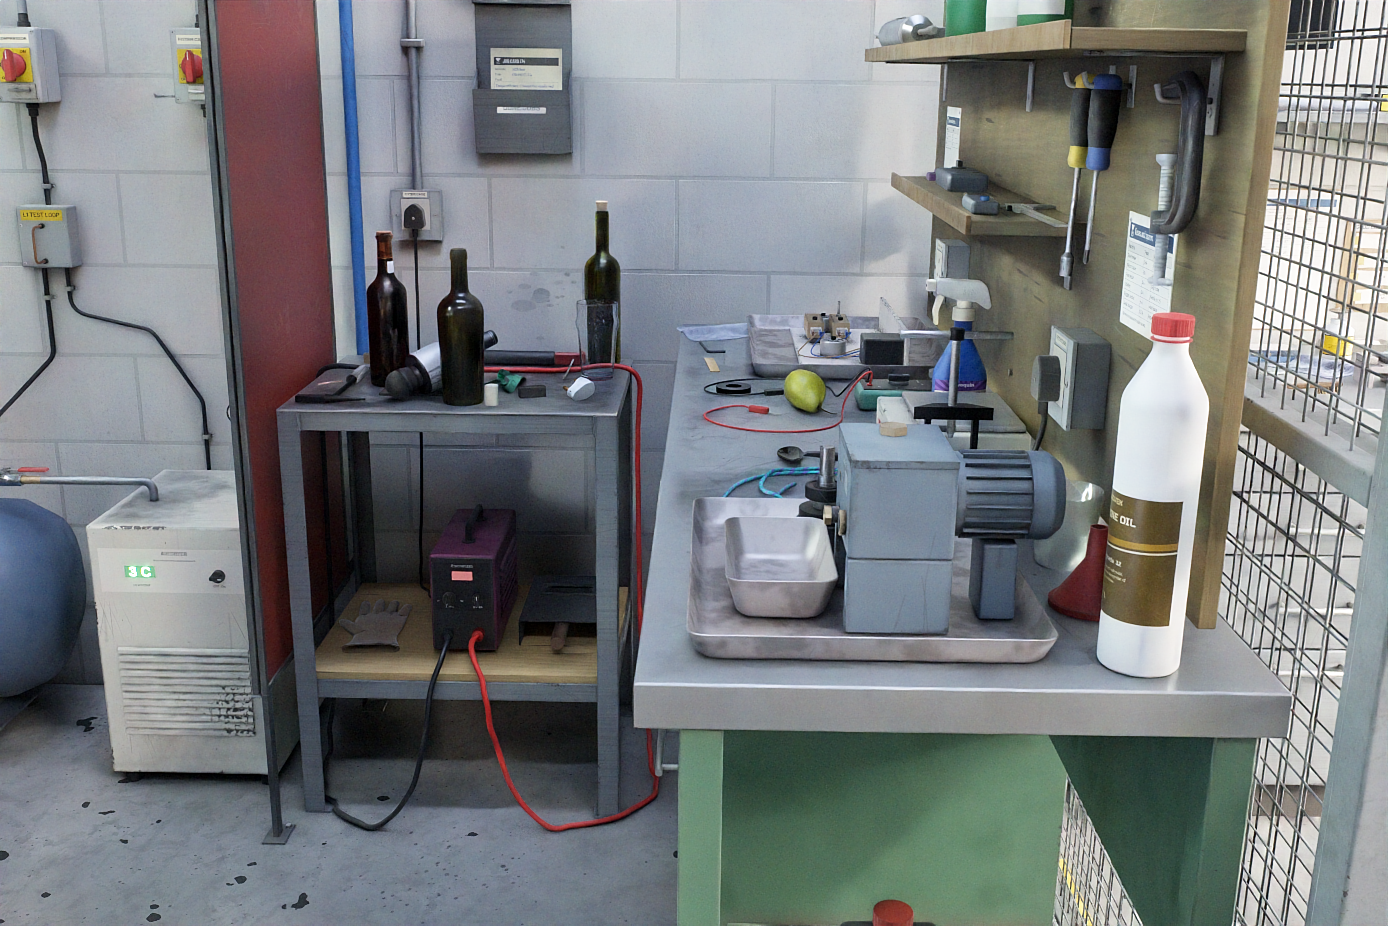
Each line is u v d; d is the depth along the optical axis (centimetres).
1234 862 126.9
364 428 252.1
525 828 268.4
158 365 306.6
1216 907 128.1
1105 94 147.6
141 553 268.5
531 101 284.4
